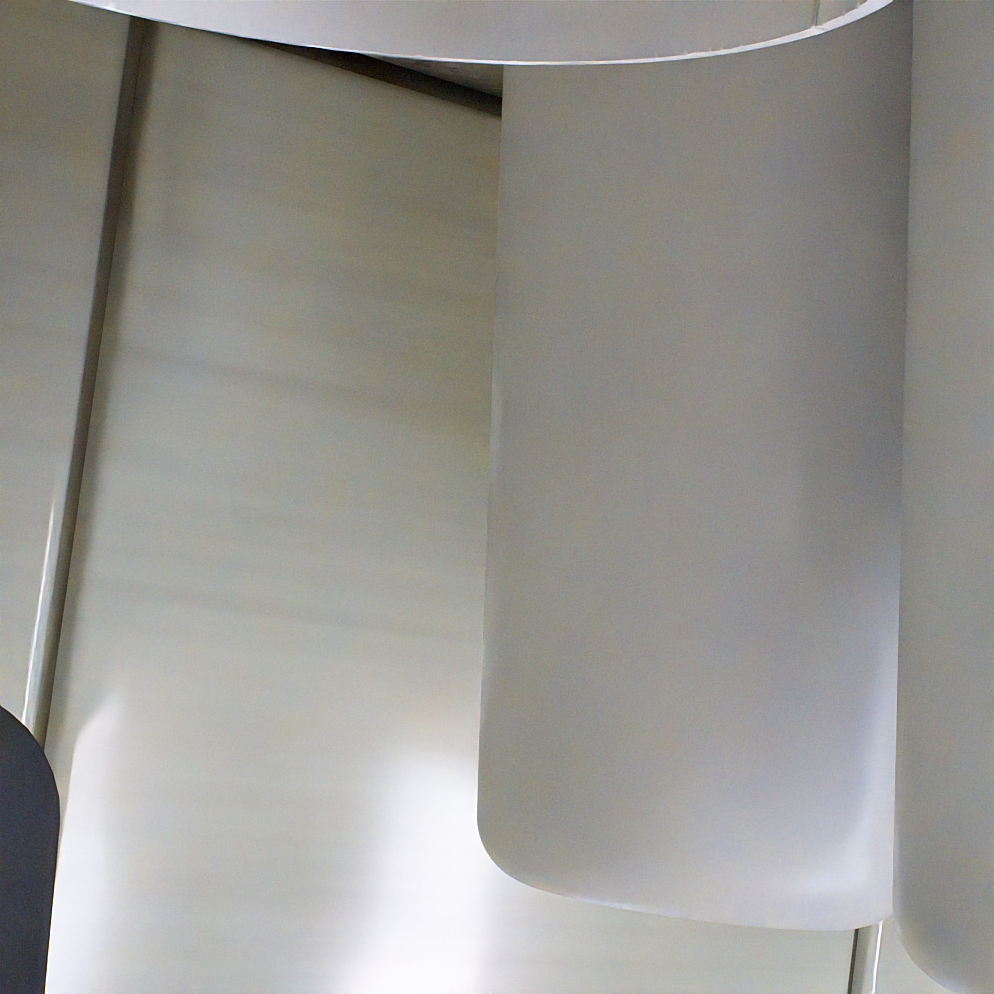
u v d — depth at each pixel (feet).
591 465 0.761
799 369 0.743
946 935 0.626
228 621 1.037
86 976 0.999
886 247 0.746
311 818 1.067
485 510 1.122
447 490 1.108
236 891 1.043
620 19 0.431
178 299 1.017
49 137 0.978
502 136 0.825
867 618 0.753
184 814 1.026
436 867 1.110
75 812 0.994
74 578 0.996
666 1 0.425
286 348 1.052
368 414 1.080
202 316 1.025
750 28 0.409
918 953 0.644
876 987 1.296
